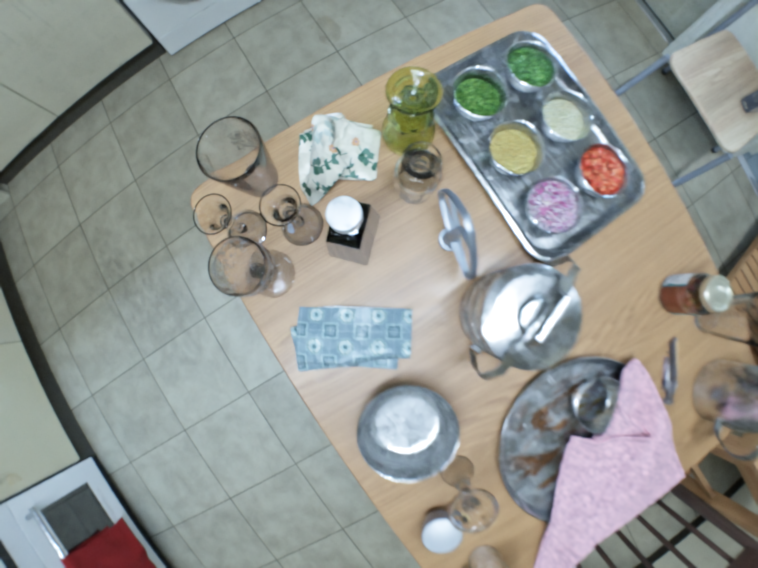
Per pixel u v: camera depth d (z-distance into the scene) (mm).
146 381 1366
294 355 631
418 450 624
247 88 1406
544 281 470
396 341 611
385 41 1416
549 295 468
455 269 637
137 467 1354
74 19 942
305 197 639
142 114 1401
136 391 1365
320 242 637
